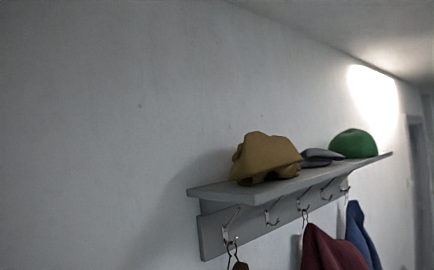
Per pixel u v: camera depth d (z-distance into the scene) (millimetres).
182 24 649
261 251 752
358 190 1263
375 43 1234
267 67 865
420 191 2702
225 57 738
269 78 865
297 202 861
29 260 388
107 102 506
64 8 465
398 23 1003
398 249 1683
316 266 772
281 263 807
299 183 536
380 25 1019
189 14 667
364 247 987
